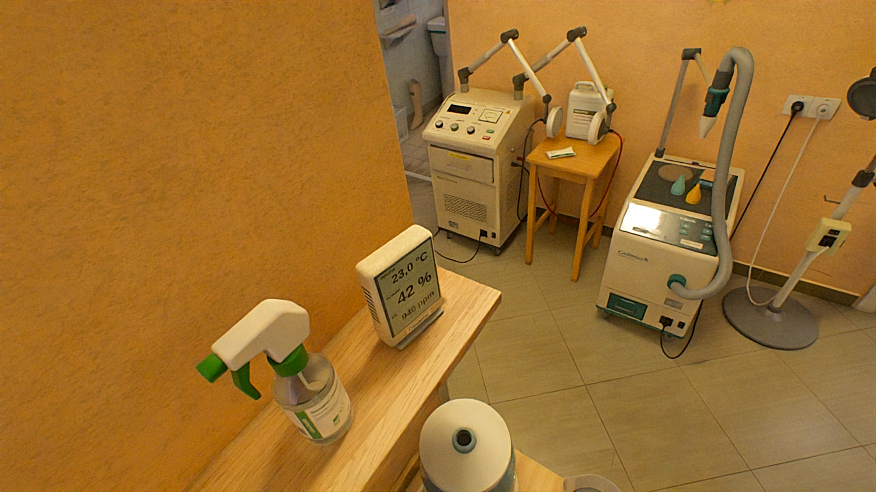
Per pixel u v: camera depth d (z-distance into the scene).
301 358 0.332
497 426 0.655
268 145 0.345
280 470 0.383
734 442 1.587
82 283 0.265
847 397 1.668
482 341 2.070
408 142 3.867
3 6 0.201
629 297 1.865
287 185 0.374
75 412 0.285
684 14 1.681
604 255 2.440
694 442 1.603
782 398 1.693
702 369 1.828
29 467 0.272
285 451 0.396
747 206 1.957
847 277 1.922
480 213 2.323
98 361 0.287
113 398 0.303
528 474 0.825
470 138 2.038
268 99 0.333
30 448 0.269
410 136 3.961
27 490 0.275
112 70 0.244
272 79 0.330
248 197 0.345
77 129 0.239
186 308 0.329
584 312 2.138
